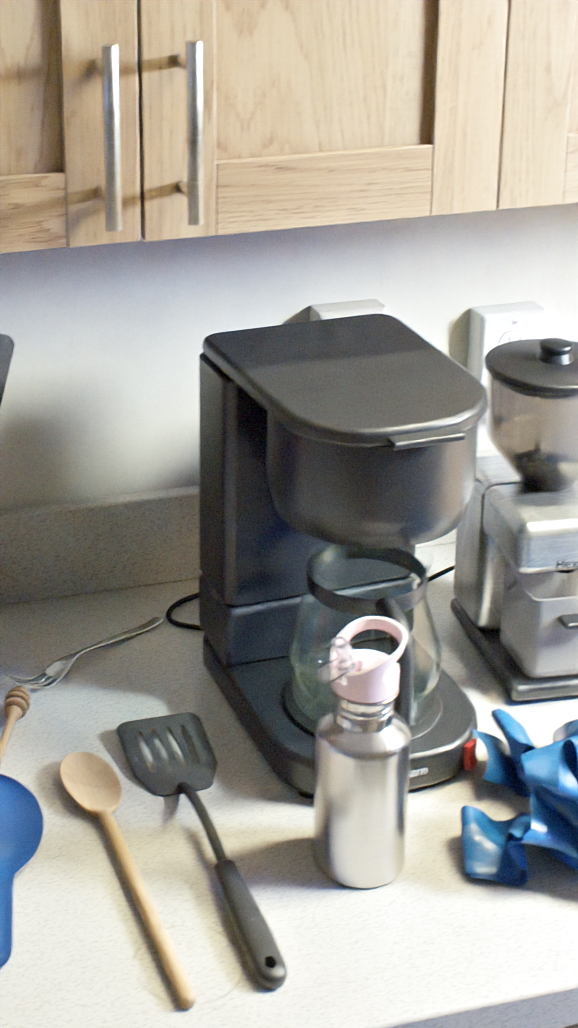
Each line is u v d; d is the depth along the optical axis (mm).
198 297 1558
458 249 1610
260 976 1075
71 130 1156
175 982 1072
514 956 1102
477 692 1421
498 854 1183
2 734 1354
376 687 1128
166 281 1544
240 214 1209
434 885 1175
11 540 1570
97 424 1575
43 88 1148
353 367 1280
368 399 1213
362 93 1209
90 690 1438
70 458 1579
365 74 1205
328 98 1203
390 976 1087
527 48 1222
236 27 1169
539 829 1151
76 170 1166
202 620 1443
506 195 1258
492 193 1254
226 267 1555
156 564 1618
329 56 1193
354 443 1161
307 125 1206
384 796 1147
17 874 1197
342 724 1150
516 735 1268
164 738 1349
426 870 1191
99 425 1575
